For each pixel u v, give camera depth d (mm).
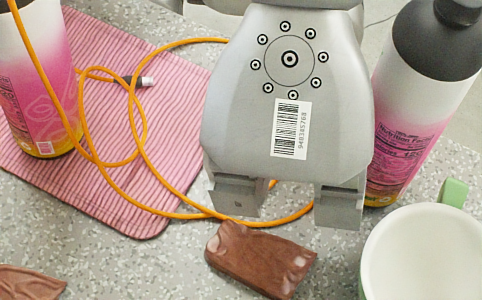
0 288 444
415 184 513
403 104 382
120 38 549
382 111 400
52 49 395
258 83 337
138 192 489
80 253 470
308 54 330
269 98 337
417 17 349
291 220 491
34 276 450
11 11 332
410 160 431
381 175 451
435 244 465
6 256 465
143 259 472
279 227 490
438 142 531
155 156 503
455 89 362
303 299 467
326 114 333
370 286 412
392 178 453
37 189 489
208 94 349
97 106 519
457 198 446
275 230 489
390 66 372
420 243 467
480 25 348
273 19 332
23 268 452
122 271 467
